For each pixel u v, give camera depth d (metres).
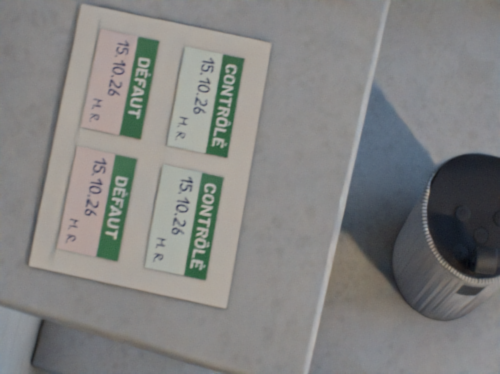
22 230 0.564
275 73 0.578
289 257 0.562
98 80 0.575
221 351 0.554
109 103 0.573
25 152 0.571
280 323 0.556
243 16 0.583
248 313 0.557
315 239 0.564
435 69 1.017
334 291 0.983
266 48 0.579
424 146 1.005
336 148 0.572
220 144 0.570
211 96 0.574
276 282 0.560
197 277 0.558
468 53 1.020
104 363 0.971
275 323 0.556
